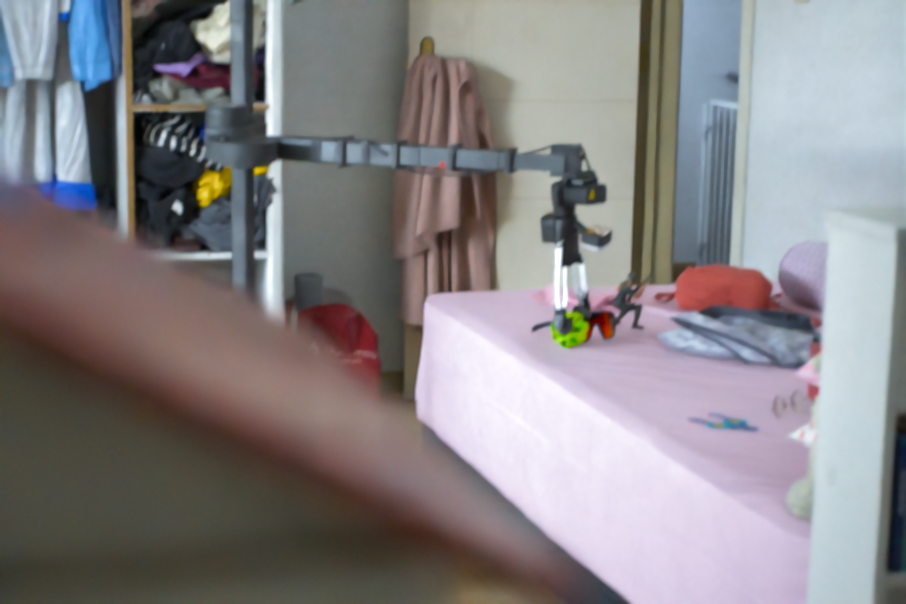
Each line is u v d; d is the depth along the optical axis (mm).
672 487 2659
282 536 371
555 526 3176
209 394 333
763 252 4468
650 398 3020
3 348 346
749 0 4464
